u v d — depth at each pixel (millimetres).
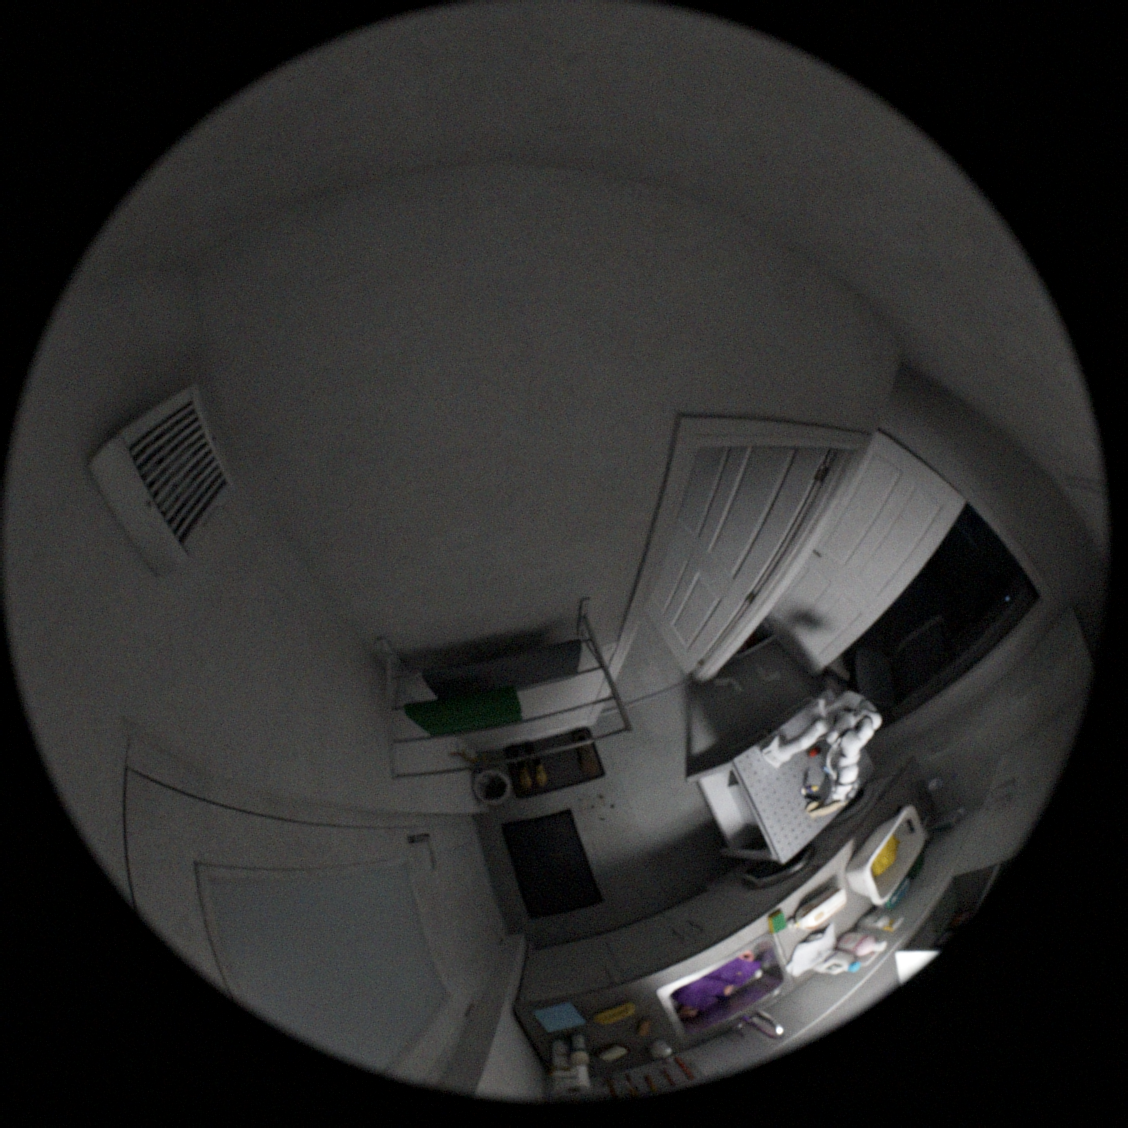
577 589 834
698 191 224
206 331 191
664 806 1524
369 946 212
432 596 702
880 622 2392
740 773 1103
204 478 219
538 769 1665
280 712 338
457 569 666
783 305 407
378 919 311
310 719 412
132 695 84
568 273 337
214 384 247
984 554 1860
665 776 1678
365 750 566
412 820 776
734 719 1927
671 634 2339
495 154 167
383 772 603
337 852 360
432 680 767
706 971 309
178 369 162
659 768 1724
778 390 554
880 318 422
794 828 822
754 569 1424
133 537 119
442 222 244
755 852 927
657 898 1045
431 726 768
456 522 584
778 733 1150
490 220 258
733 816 1251
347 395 367
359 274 257
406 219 225
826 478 947
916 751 804
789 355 493
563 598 844
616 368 459
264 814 246
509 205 247
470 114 83
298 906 165
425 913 480
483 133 119
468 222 253
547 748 1851
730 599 1639
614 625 1035
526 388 449
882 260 156
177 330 134
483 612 793
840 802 735
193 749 141
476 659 950
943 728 696
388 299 297
